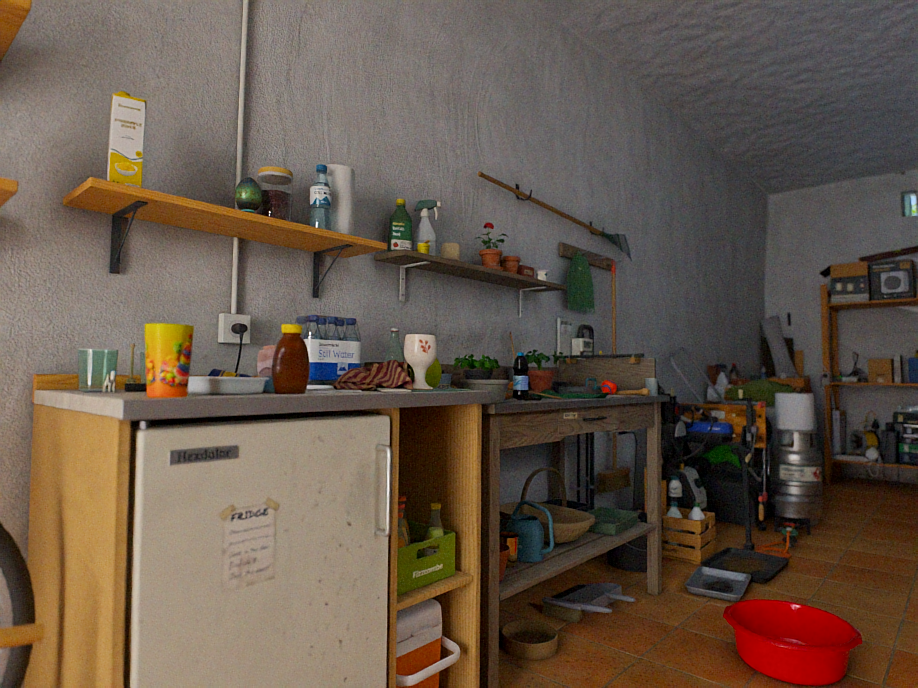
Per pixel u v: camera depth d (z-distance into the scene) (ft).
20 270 4.316
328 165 5.893
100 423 3.230
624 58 11.359
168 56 5.167
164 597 3.163
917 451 15.492
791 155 16.164
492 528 5.436
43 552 3.930
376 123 6.989
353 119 6.730
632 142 12.086
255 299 5.743
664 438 11.259
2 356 4.213
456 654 4.956
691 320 14.499
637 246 12.290
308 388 5.143
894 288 16.099
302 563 3.819
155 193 4.357
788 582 8.648
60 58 4.533
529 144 9.376
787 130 14.546
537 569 6.249
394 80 7.227
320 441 3.956
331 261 6.434
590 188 10.835
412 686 4.842
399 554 4.662
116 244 4.772
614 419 7.381
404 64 7.361
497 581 5.466
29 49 4.380
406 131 7.354
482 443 5.511
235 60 5.652
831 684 5.729
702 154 15.074
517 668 6.082
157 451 3.166
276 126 5.974
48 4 4.478
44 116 4.454
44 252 4.434
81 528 3.382
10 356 4.251
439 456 5.508
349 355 5.764
